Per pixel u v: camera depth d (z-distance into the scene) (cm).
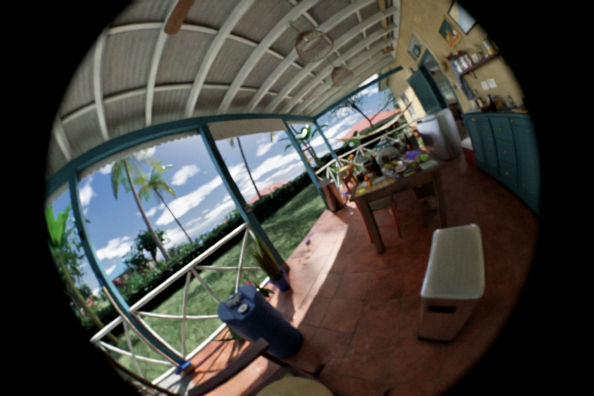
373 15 97.6
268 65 174.4
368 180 118.4
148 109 91.8
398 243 129.3
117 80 37.4
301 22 109.0
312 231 290.1
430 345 26.7
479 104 55.3
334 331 80.0
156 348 40.8
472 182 98.9
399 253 116.5
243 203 186.0
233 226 560.6
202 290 252.7
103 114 42.3
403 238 130.3
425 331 31.6
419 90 223.8
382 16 90.9
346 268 145.2
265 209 723.2
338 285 128.1
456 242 34.5
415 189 121.2
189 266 115.2
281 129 308.4
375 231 130.2
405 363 27.1
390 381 20.9
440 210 86.5
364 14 100.7
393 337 50.0
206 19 54.4
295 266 202.5
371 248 150.8
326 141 491.4
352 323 79.3
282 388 23.9
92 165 51.5
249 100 240.3
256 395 20.1
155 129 117.5
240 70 149.9
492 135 45.6
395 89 463.5
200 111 182.3
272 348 65.5
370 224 130.7
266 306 78.6
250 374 55.2
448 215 103.2
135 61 40.3
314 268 176.1
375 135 1060.1
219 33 75.6
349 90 408.1
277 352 67.0
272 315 77.0
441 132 171.7
